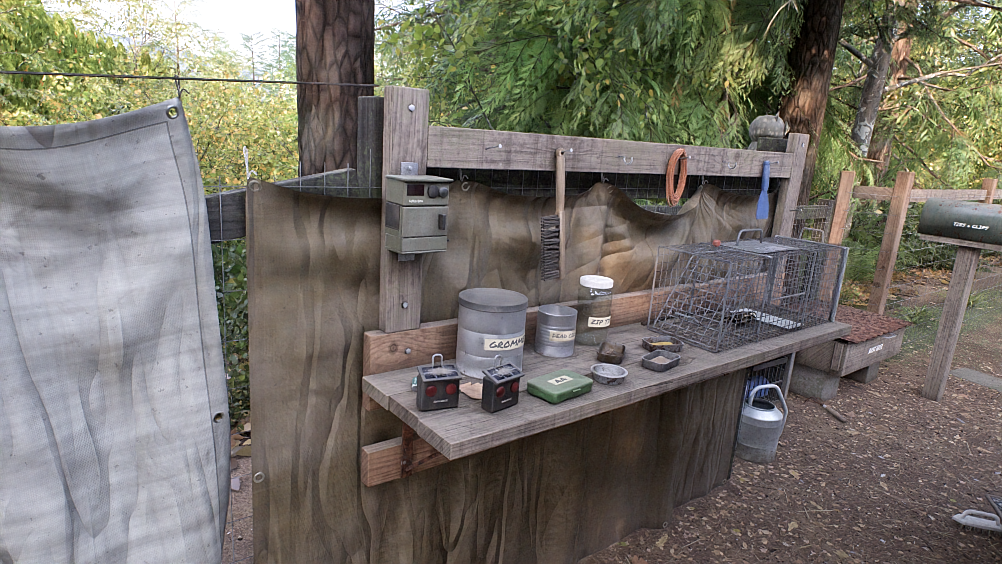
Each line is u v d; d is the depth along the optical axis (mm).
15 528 1017
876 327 3764
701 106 4401
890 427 3347
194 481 1203
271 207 1212
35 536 1032
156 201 1084
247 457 2600
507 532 1858
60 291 1035
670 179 1825
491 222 1553
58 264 1022
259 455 1314
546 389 1288
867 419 3438
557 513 1948
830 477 2784
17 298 991
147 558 1171
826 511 2511
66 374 1057
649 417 2189
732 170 2048
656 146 1784
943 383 3757
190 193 1113
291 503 1386
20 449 1002
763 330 1915
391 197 1268
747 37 4434
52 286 1026
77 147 950
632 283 1931
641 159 1758
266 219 1212
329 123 2661
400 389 1301
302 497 1401
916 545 2333
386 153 1288
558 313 1631
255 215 1196
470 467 1690
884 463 2950
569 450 1895
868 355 3668
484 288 1485
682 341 1756
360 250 1325
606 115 4217
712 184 2125
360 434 1461
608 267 1867
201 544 1220
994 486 2810
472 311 1361
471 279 1528
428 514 1624
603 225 1765
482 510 1761
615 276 1896
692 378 1529
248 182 1172
